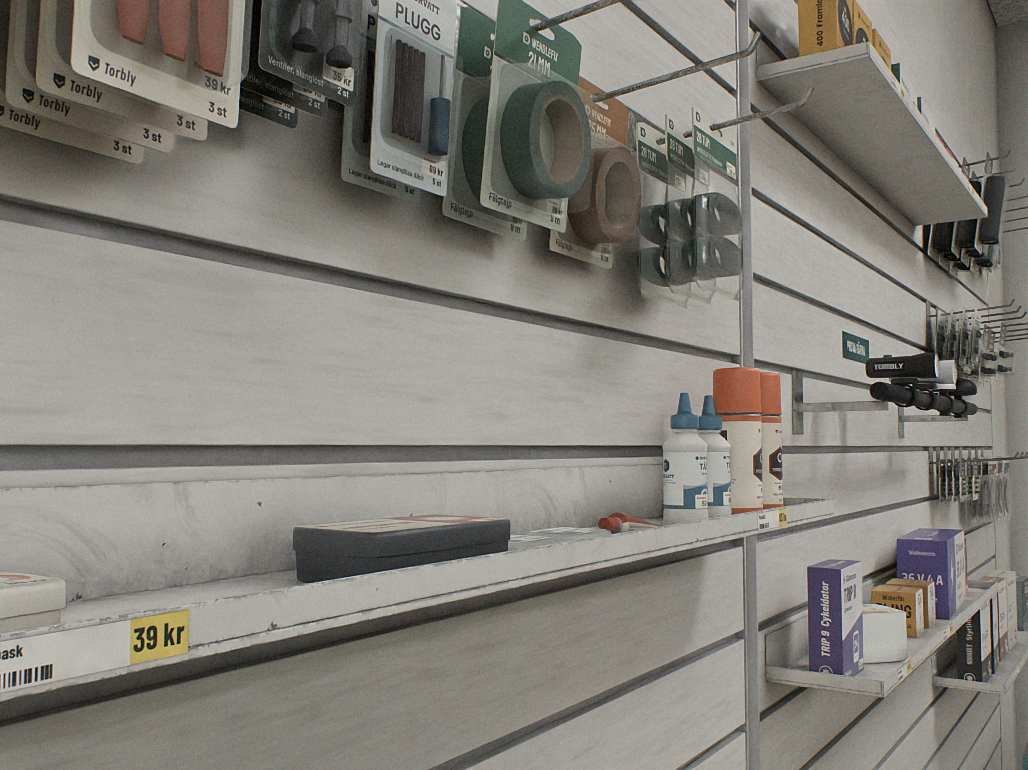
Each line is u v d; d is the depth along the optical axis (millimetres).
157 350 440
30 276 391
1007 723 2901
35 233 393
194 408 456
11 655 259
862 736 1439
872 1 1647
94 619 280
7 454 391
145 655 293
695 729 929
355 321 550
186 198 456
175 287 449
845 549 1394
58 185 402
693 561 938
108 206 421
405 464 582
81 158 411
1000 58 3183
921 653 1189
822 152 1360
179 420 448
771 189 1170
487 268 661
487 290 661
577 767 741
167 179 447
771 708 1133
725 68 1053
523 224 670
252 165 490
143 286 435
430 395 605
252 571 479
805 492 1244
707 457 802
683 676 910
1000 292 3088
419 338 597
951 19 2453
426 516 525
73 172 408
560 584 748
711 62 685
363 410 553
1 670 257
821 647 1077
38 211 405
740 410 852
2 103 366
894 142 1364
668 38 943
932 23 2225
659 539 598
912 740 1721
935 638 1265
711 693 965
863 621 1167
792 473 1202
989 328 2195
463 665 624
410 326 591
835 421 1372
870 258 1576
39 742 388
